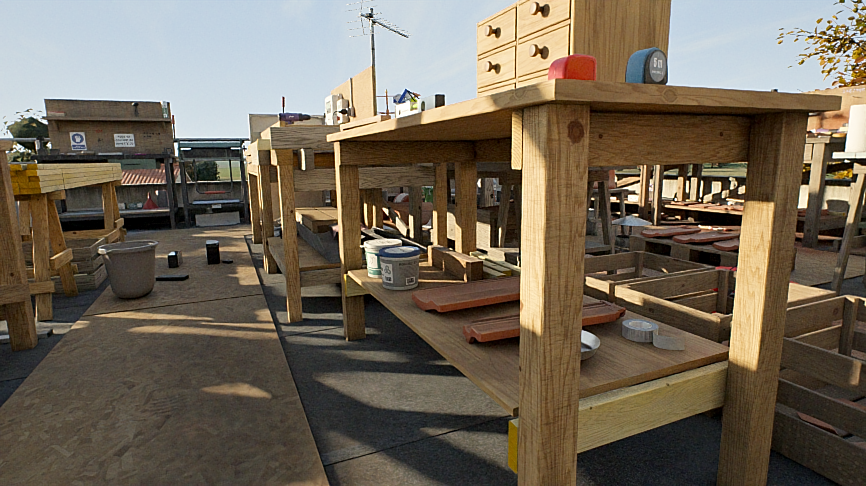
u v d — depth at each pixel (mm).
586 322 1171
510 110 761
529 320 754
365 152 1865
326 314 2331
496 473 1137
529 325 755
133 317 2311
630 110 800
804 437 1135
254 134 4286
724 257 2888
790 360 1149
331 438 1293
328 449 1244
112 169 3765
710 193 5183
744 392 995
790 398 1157
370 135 1475
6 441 1290
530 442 781
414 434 1300
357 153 1853
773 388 1003
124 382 1626
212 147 5508
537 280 725
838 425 1068
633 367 994
